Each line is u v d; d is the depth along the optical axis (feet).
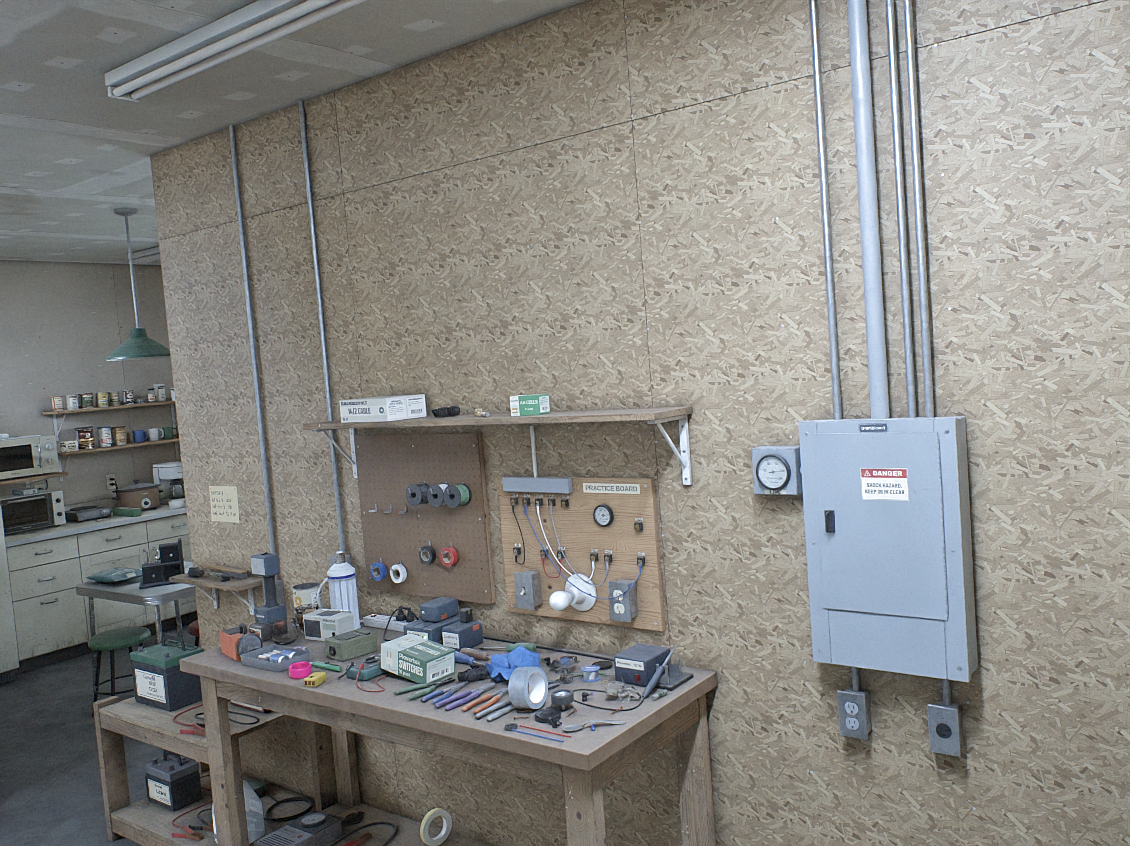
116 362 24.567
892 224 7.443
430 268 10.469
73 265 23.760
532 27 9.329
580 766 7.217
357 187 11.042
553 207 9.388
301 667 9.774
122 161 13.758
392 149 10.641
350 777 11.873
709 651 8.812
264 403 12.504
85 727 17.192
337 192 11.256
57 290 23.439
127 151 13.207
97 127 11.890
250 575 13.070
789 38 7.793
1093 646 6.881
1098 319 6.661
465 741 8.181
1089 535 6.826
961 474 7.130
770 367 8.174
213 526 13.494
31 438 21.605
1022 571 7.119
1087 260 6.666
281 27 8.505
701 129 8.346
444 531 10.618
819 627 7.794
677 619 8.988
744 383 8.335
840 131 7.617
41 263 23.155
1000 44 6.863
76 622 21.588
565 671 8.769
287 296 12.003
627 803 9.555
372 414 10.331
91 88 10.367
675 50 8.423
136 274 25.046
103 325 24.322
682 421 8.697
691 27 8.309
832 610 7.713
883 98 7.391
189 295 13.295
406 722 8.357
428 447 10.641
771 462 8.031
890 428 7.288
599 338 9.210
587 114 9.043
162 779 12.681
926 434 7.116
